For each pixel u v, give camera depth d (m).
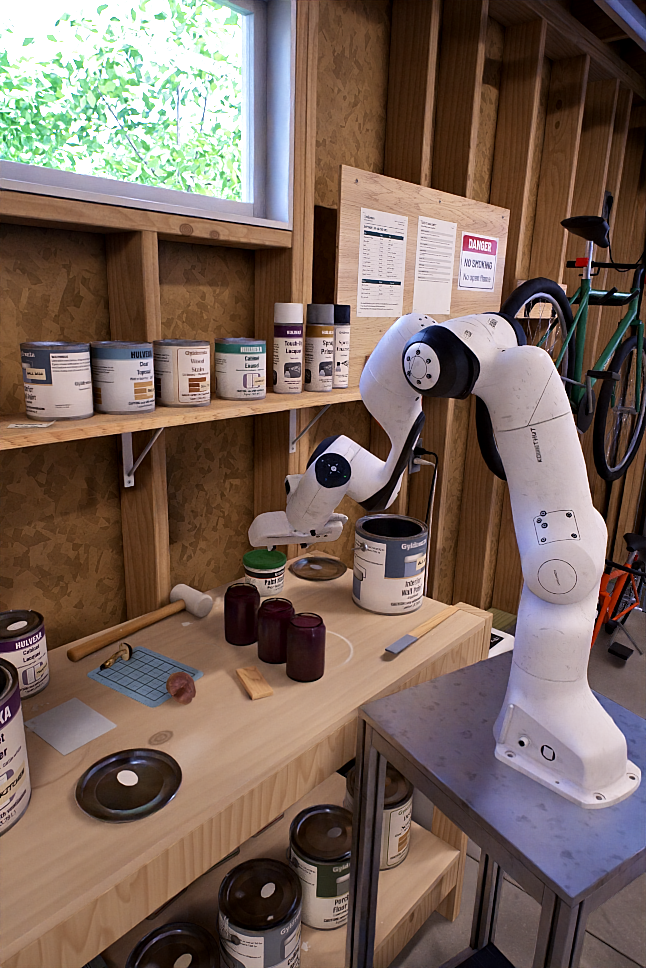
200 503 1.700
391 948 1.465
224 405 1.301
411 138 1.885
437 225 1.972
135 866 0.822
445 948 1.658
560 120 2.609
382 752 1.074
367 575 1.475
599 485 3.620
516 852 0.836
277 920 1.253
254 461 1.810
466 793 0.925
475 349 0.911
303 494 1.218
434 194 1.930
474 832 0.904
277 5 1.443
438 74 2.070
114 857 0.820
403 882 1.565
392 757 1.051
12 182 1.073
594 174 2.876
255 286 1.679
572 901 0.768
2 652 1.095
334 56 1.728
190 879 0.905
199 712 1.112
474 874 1.877
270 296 1.649
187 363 1.236
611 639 3.026
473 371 0.898
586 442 3.585
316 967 1.358
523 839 0.848
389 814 1.550
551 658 0.950
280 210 1.549
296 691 1.181
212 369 1.639
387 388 1.068
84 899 0.771
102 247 1.358
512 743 1.004
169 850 0.862
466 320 0.946
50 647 1.459
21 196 1.089
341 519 1.374
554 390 0.883
